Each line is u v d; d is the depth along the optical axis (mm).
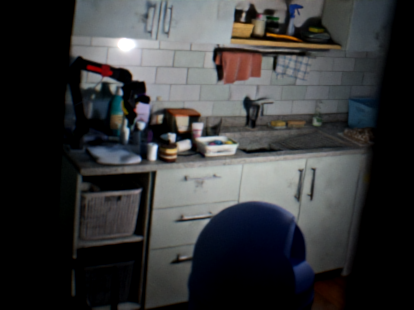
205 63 3760
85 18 2957
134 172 3173
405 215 308
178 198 3127
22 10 1195
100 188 3119
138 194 3035
